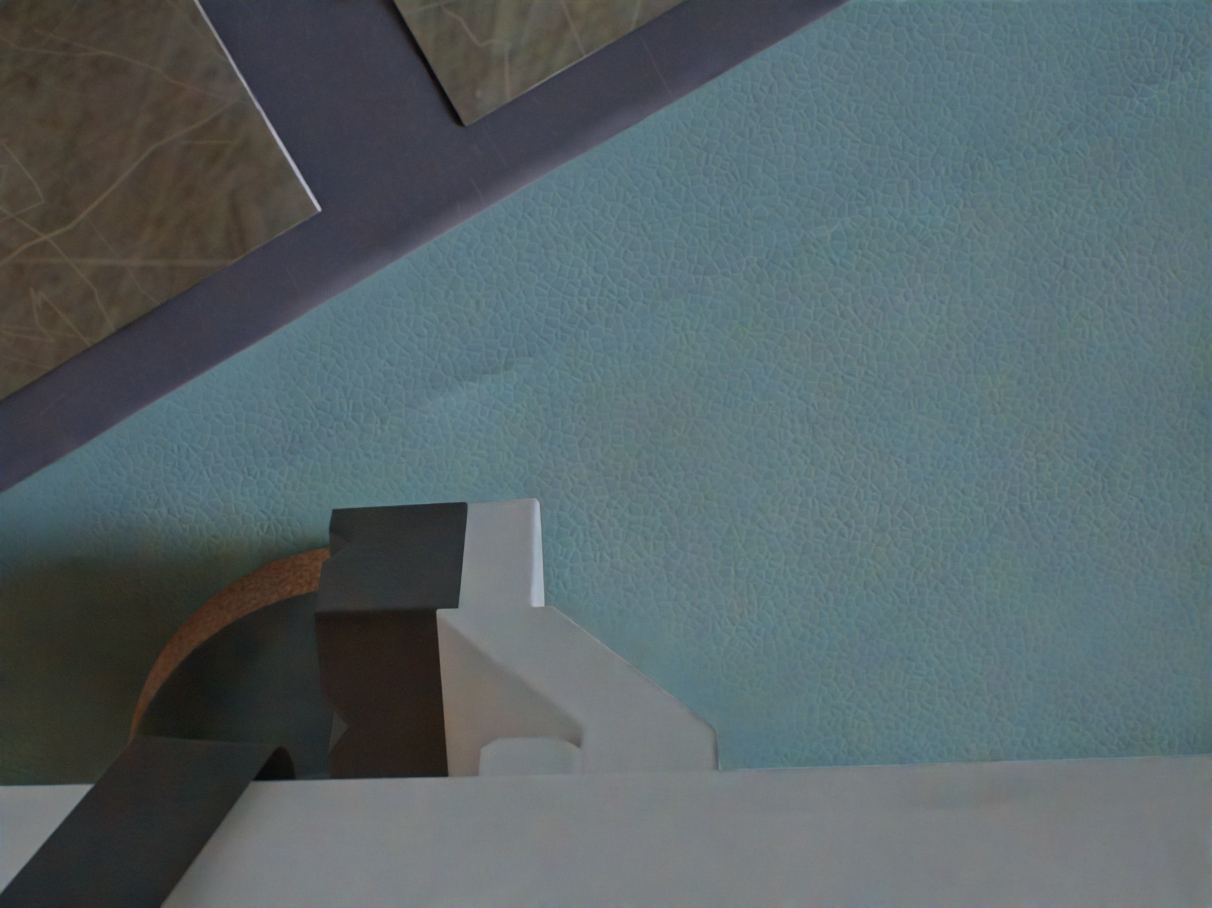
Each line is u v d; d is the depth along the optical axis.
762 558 0.384
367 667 0.163
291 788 0.129
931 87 0.360
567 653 0.154
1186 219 0.368
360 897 0.119
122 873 0.117
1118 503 0.383
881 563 0.385
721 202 0.364
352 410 0.373
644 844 0.122
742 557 0.384
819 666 0.391
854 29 0.356
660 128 0.360
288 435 0.374
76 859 0.118
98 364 0.336
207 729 0.323
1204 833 0.119
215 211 0.328
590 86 0.326
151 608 0.382
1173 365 0.376
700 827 0.122
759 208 0.365
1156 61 0.360
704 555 0.383
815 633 0.389
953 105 0.361
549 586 0.384
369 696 0.164
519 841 0.122
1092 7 0.357
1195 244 0.370
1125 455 0.381
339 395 0.372
